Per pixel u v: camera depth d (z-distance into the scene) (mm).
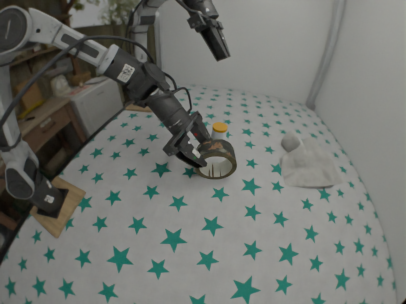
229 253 236
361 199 291
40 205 209
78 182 335
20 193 156
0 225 403
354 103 421
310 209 297
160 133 517
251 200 328
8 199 605
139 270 202
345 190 327
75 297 128
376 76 277
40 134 640
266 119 627
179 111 281
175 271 208
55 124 752
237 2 546
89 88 1020
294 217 286
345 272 154
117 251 223
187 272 208
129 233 256
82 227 245
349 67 425
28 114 659
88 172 366
